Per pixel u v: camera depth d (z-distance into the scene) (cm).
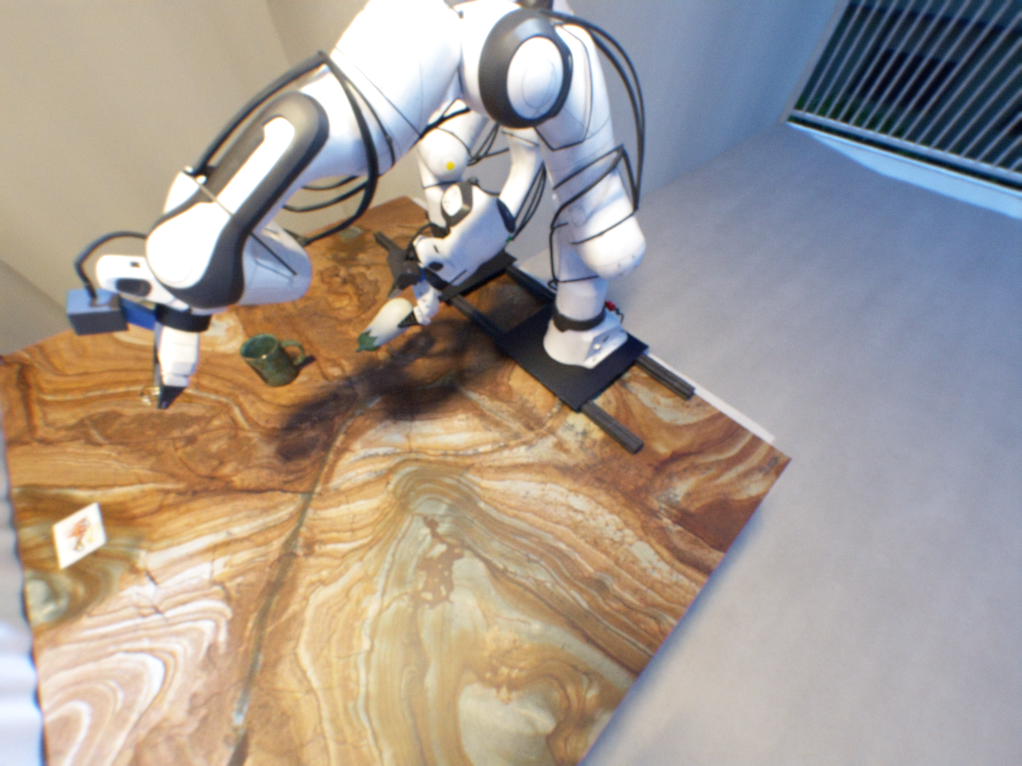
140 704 58.8
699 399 92.7
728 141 339.2
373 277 120.1
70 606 66.5
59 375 96.8
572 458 83.4
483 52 38.8
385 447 84.9
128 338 104.4
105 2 158.2
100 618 65.5
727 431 87.4
